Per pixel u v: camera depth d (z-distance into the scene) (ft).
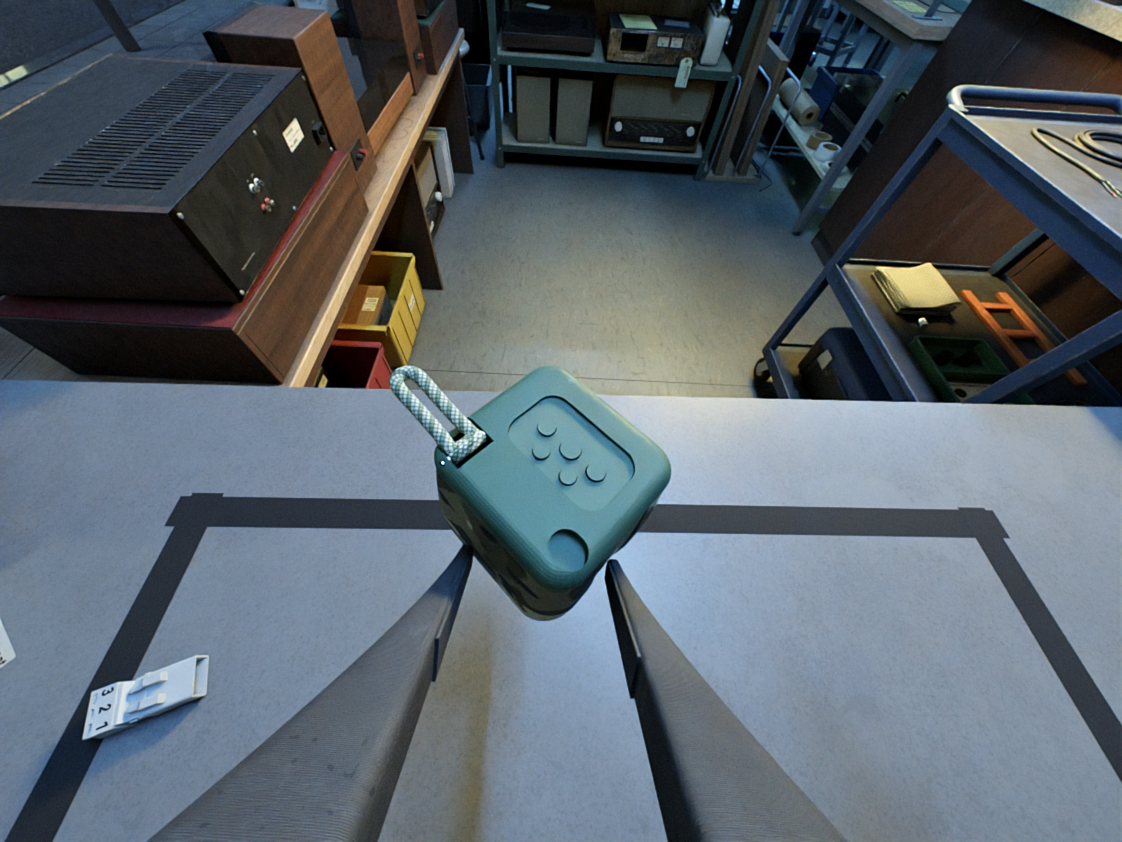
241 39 2.245
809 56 8.547
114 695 1.027
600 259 6.013
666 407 1.717
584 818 1.003
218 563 1.283
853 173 6.148
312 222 2.316
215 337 1.808
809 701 1.162
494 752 1.063
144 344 1.863
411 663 0.318
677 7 6.630
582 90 6.461
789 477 1.561
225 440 1.522
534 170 7.385
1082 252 1.878
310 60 2.395
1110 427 1.783
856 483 1.562
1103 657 1.269
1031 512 1.533
